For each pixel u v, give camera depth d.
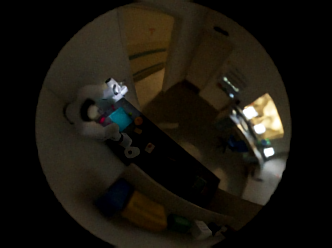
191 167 0.830
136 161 0.766
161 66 2.954
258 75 0.637
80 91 0.194
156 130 0.930
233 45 0.619
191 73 2.120
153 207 0.215
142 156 0.797
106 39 0.274
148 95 2.206
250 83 0.930
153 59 2.263
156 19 0.802
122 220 0.138
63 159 0.134
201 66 1.698
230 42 0.610
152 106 2.083
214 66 1.434
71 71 0.237
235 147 1.335
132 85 1.043
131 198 0.200
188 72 2.161
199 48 1.270
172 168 0.798
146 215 0.151
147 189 0.284
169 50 1.084
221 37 0.646
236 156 1.960
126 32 0.811
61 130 0.196
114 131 0.502
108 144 0.733
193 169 0.823
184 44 1.028
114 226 0.090
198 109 2.329
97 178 0.253
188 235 0.156
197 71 1.921
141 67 2.197
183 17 0.381
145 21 0.752
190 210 0.256
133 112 0.966
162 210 0.220
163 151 0.854
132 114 0.954
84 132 0.241
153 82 2.460
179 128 1.973
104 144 0.645
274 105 0.591
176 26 0.572
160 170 0.749
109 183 0.297
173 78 2.030
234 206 0.332
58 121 0.192
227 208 0.380
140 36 1.131
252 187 1.144
